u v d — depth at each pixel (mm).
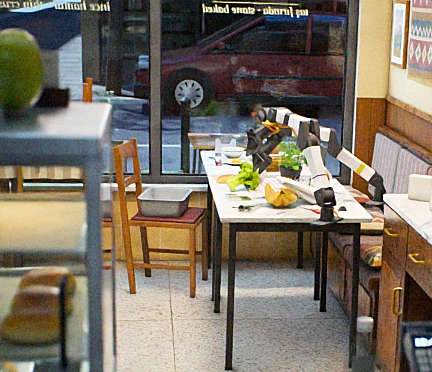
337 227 4747
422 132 5744
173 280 6277
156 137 6524
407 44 6060
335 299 6009
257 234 6759
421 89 5763
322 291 5731
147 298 5901
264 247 6789
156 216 5875
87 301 1404
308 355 5077
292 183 4857
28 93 1467
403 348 1963
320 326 5519
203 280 6298
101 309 1408
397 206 4359
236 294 6038
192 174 6642
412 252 4104
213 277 5858
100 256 1388
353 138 6669
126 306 5742
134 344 5145
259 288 6174
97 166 1356
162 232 6669
